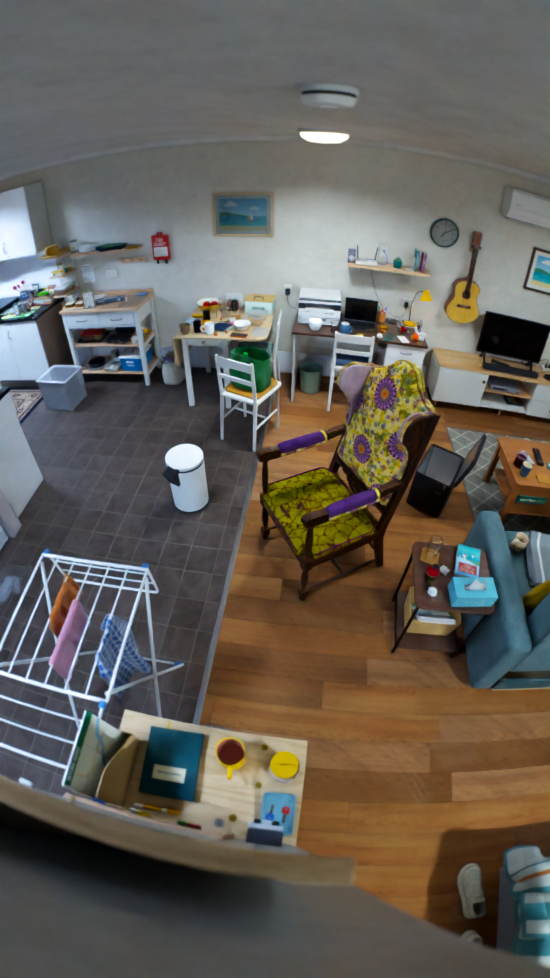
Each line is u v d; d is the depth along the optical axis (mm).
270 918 322
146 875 453
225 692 2104
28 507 3032
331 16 238
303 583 2378
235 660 2240
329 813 1647
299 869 288
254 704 2060
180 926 241
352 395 2317
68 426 3787
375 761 1827
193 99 774
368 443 2290
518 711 1945
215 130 2050
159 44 312
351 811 1649
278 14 240
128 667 1565
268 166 2989
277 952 207
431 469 3236
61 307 4054
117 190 3214
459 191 2870
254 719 2001
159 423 3793
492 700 2011
